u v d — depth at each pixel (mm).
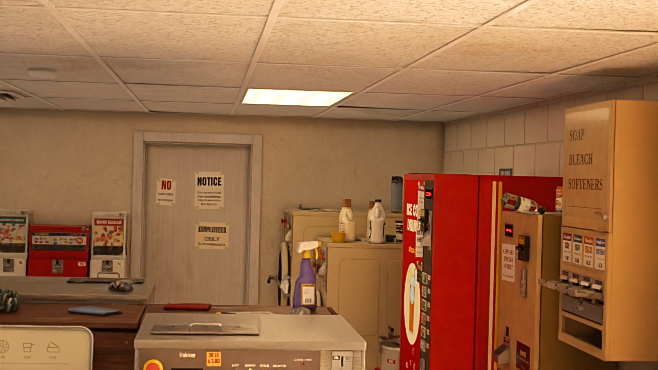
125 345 3570
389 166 7962
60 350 3458
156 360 2986
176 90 5658
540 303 4483
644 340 3882
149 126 7757
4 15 3079
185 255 7875
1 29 3381
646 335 3883
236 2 2740
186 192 7871
